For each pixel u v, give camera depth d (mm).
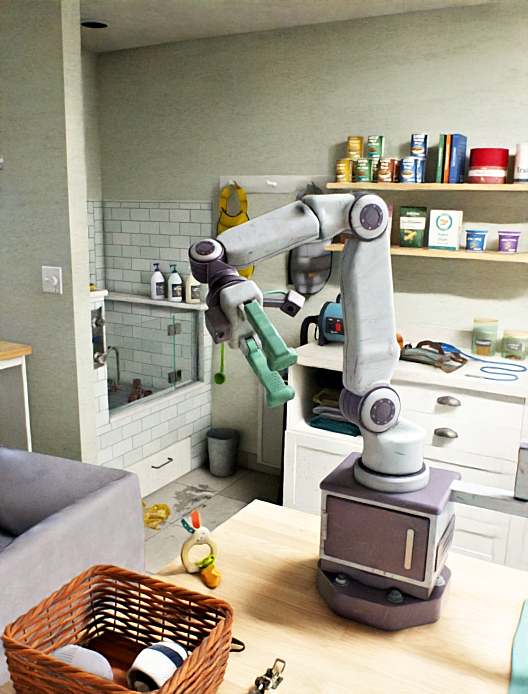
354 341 992
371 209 929
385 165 2925
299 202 928
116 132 3932
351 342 1002
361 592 1062
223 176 3596
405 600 1041
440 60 2928
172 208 3822
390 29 3010
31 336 2984
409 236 3040
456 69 2902
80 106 2682
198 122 3630
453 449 2674
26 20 2627
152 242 3947
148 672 845
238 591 1139
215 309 813
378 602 1035
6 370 3062
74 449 2989
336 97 3206
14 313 3013
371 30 3055
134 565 2065
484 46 2825
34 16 2601
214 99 3550
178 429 3697
